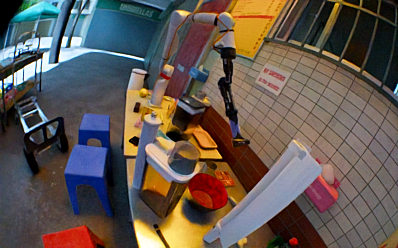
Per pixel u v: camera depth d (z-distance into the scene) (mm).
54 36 1494
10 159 393
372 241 225
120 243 769
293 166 228
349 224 341
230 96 642
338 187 415
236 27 925
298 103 583
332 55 408
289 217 576
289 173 233
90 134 885
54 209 592
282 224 599
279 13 592
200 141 972
